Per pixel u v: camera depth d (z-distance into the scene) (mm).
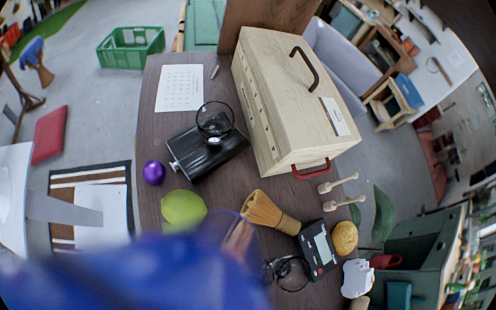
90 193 826
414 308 384
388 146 1788
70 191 780
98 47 1017
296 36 351
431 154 2246
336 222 336
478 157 1439
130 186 948
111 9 1625
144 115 319
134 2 1786
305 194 343
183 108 346
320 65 322
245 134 360
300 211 326
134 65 1288
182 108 345
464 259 271
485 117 1078
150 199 266
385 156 1691
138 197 261
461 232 481
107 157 963
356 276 252
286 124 232
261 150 312
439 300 243
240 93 378
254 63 285
